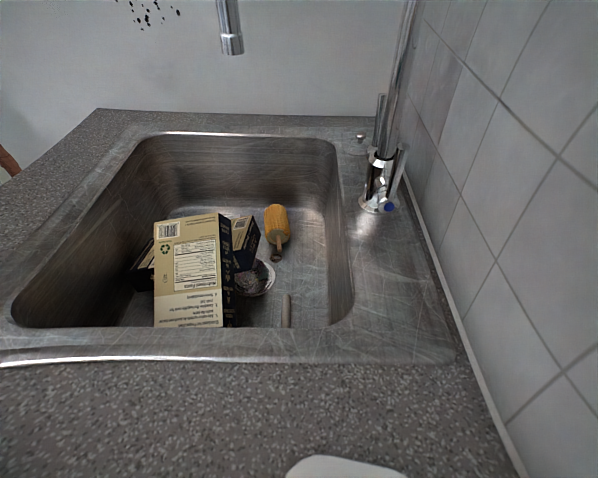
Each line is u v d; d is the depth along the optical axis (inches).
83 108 31.21
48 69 29.44
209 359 13.80
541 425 10.53
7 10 27.52
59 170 23.40
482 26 14.27
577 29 9.92
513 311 11.46
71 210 20.33
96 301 21.01
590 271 8.75
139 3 26.21
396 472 10.61
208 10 26.18
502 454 11.83
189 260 19.94
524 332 10.94
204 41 27.45
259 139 27.77
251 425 12.17
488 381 12.95
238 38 15.05
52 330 14.74
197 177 29.93
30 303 16.77
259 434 11.97
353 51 27.74
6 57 29.30
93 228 20.94
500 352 12.18
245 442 11.80
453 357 14.03
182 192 30.79
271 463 11.38
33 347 14.23
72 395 12.97
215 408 12.56
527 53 11.45
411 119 22.64
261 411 12.50
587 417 9.17
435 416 12.49
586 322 8.88
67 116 31.75
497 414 12.44
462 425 12.32
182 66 28.62
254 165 29.16
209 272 19.55
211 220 20.19
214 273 19.48
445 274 16.77
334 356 13.88
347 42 27.34
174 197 30.73
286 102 30.42
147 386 13.12
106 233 22.13
